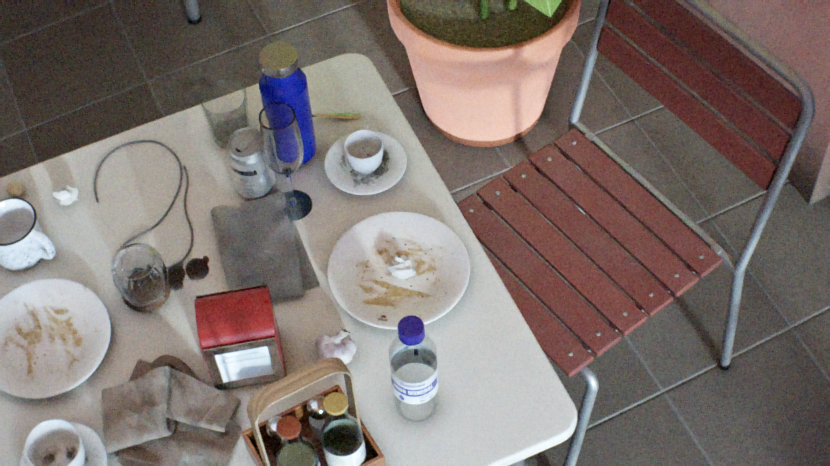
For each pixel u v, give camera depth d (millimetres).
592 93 3122
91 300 1904
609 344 2195
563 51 3206
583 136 2464
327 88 2163
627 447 2567
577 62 3183
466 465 1751
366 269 1934
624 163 2441
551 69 2877
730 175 2962
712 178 2958
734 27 2075
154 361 1839
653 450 2560
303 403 1762
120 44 3279
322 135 2103
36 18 3353
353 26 3281
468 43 2733
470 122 2939
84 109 3151
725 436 2570
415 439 1777
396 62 3202
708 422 2591
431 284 1915
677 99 2247
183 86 3182
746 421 2588
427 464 1754
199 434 1785
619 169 2415
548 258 2303
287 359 1859
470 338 1870
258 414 1569
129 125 3114
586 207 2366
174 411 1784
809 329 2710
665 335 2717
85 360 1846
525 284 2277
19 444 1786
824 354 2671
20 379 1831
